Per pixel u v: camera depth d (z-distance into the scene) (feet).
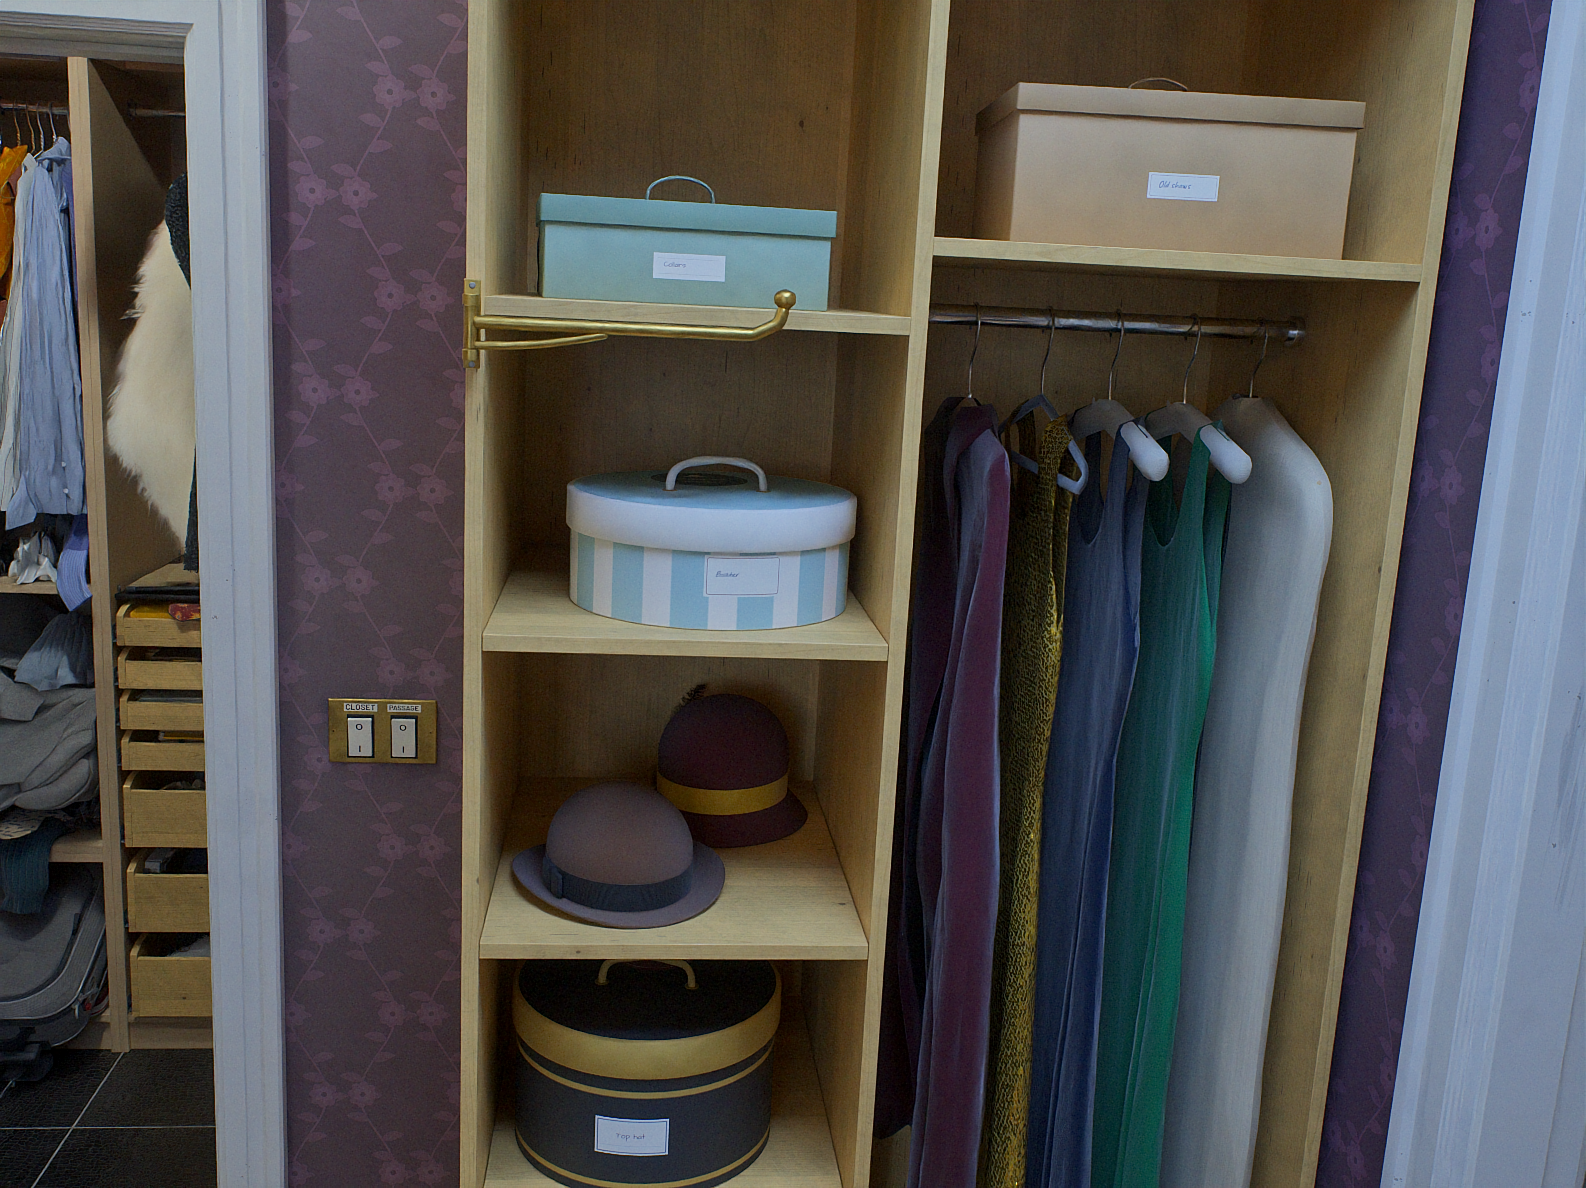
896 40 5.330
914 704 6.243
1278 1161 5.904
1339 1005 5.719
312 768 6.857
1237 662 5.915
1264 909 5.636
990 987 5.620
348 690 6.799
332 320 6.459
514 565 6.158
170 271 7.334
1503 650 4.594
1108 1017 6.501
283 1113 7.119
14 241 10.067
